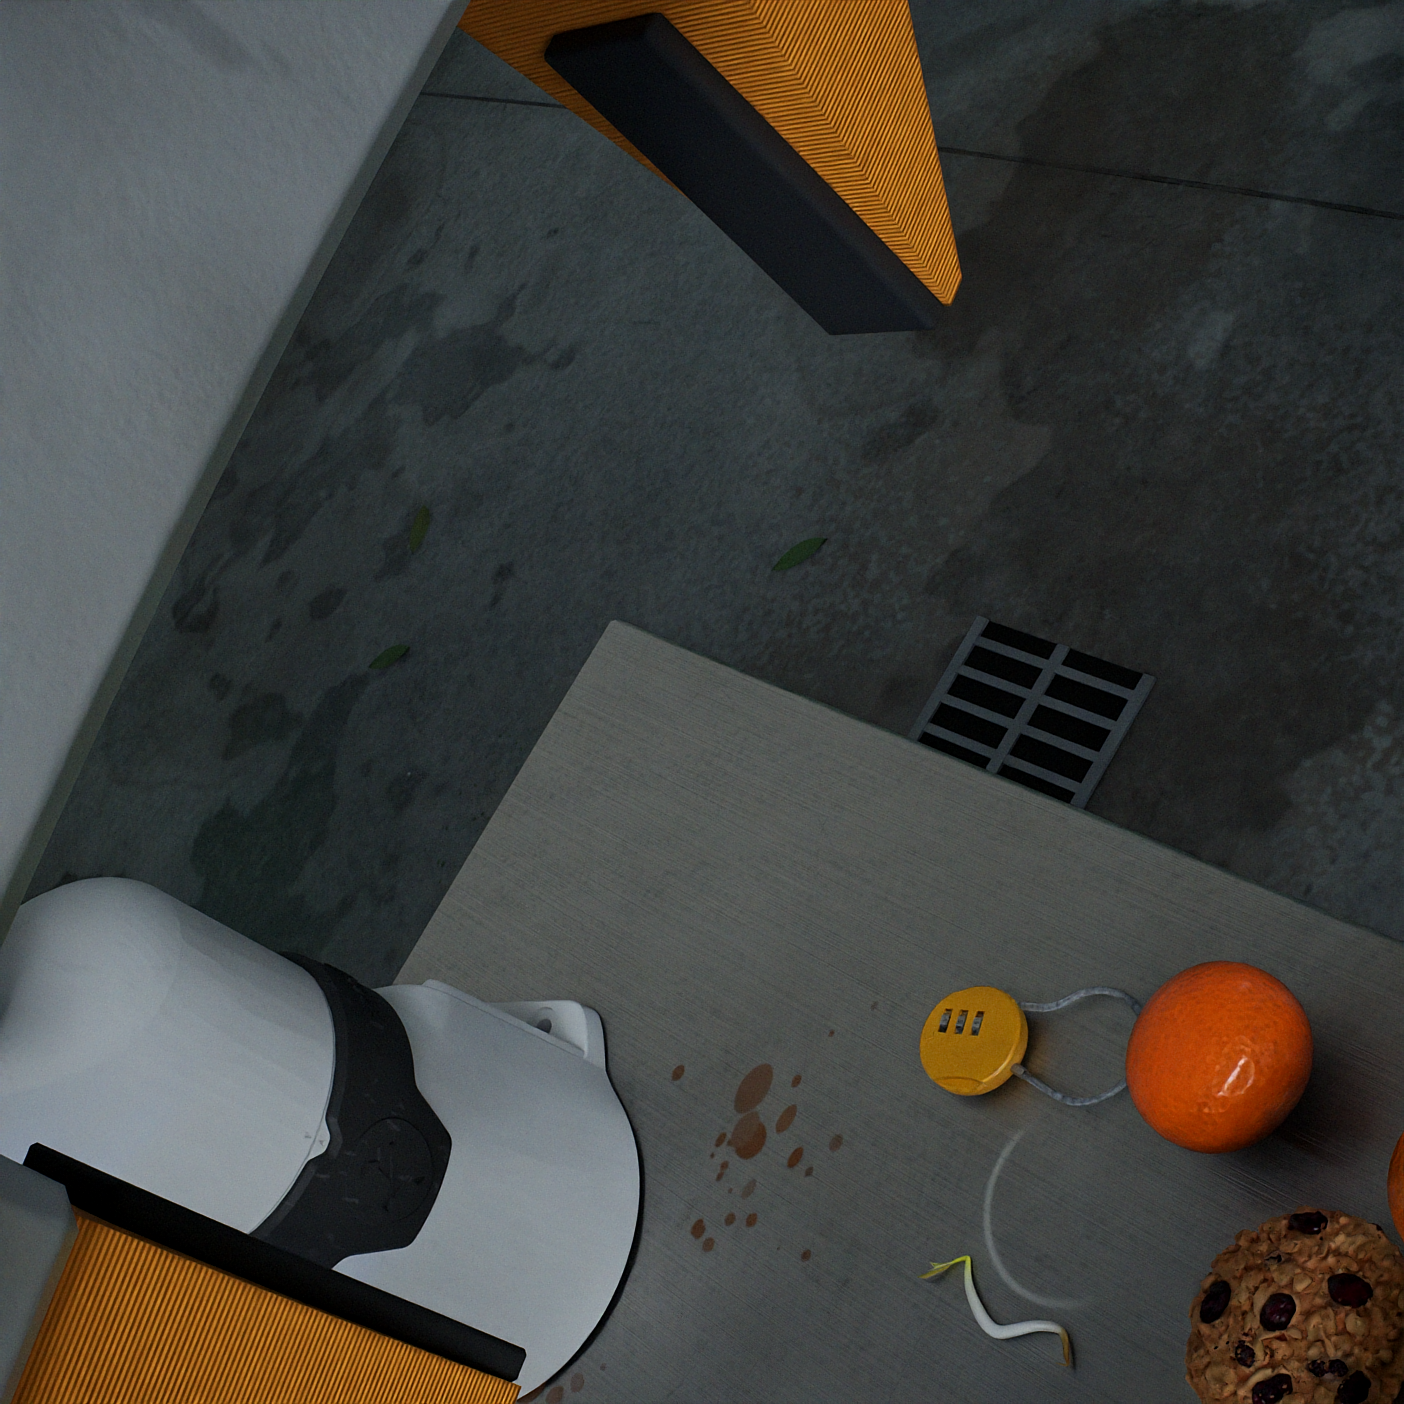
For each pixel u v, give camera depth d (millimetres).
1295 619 1695
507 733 2193
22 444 66
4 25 64
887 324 140
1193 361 1880
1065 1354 681
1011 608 1874
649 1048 850
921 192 134
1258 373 1831
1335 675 1650
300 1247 724
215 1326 98
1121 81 2104
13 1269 84
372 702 2354
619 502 2257
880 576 1984
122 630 69
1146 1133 705
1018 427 1968
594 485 2295
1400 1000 673
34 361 66
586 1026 861
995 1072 737
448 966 940
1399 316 1768
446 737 2249
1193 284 1922
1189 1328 664
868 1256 746
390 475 2538
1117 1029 730
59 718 67
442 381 2565
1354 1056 674
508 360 2502
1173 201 1984
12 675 66
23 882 68
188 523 71
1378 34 1929
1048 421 1949
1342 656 1654
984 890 790
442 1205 757
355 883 2230
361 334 2732
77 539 67
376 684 2364
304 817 2334
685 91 123
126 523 69
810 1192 773
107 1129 664
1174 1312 670
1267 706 1674
